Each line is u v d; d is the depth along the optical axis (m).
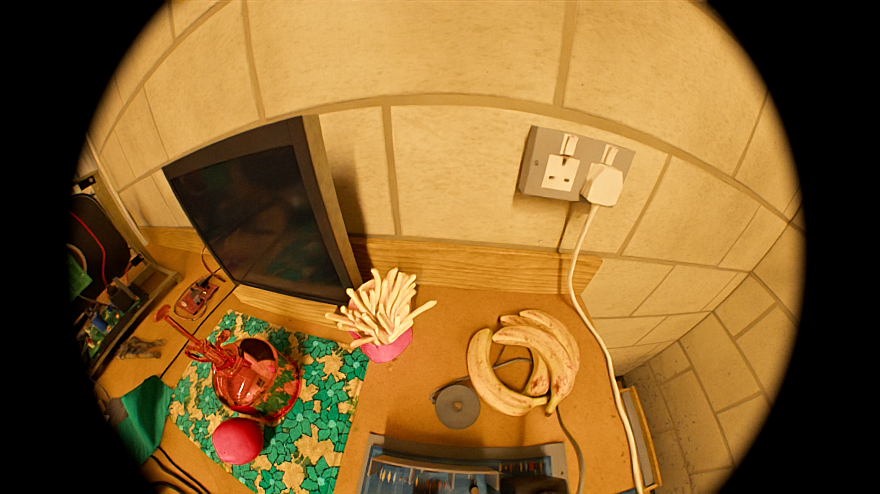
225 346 0.164
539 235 0.319
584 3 0.105
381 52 0.175
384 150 0.258
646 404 0.608
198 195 0.199
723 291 0.337
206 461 0.108
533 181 0.224
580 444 0.170
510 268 0.349
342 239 0.242
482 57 0.171
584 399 0.217
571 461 0.156
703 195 0.201
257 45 0.151
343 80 0.197
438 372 0.267
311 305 0.310
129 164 0.254
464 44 0.164
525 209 0.293
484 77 0.186
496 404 0.208
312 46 0.164
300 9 0.129
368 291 0.240
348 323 0.216
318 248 0.240
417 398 0.237
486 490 0.139
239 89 0.190
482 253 0.334
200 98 0.185
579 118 0.197
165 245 0.494
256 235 0.239
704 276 0.314
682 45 0.088
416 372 0.267
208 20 0.102
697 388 0.380
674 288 0.357
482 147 0.243
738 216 0.192
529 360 0.270
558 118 0.203
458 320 0.339
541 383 0.227
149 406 0.112
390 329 0.250
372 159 0.267
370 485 0.141
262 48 0.155
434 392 0.240
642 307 0.416
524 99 0.196
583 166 0.200
